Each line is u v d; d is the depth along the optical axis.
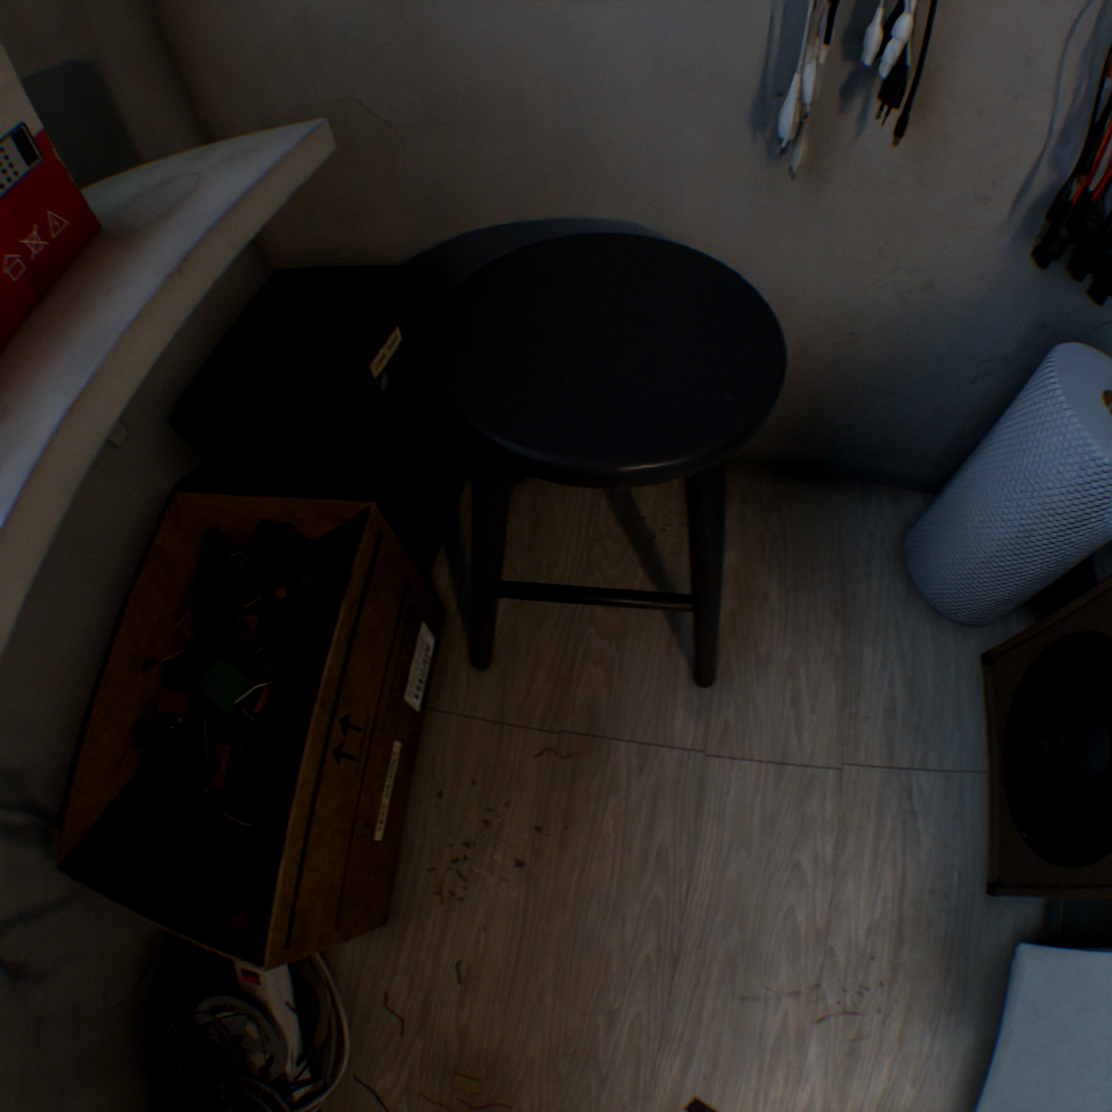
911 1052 0.480
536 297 0.443
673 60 0.380
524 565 0.833
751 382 0.384
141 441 0.523
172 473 0.580
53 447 0.182
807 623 0.762
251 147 0.297
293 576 0.581
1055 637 0.554
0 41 0.177
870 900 0.587
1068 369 0.450
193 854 0.442
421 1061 0.534
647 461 0.357
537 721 0.729
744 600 0.785
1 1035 0.266
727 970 0.569
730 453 0.378
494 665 0.768
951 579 0.690
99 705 0.463
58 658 0.439
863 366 0.654
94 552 0.479
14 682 0.383
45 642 0.422
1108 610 0.461
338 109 0.459
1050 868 0.463
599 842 0.655
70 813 0.410
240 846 0.474
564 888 0.631
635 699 0.734
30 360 0.212
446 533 0.866
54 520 0.188
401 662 0.642
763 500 0.857
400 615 0.629
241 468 0.600
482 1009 0.566
